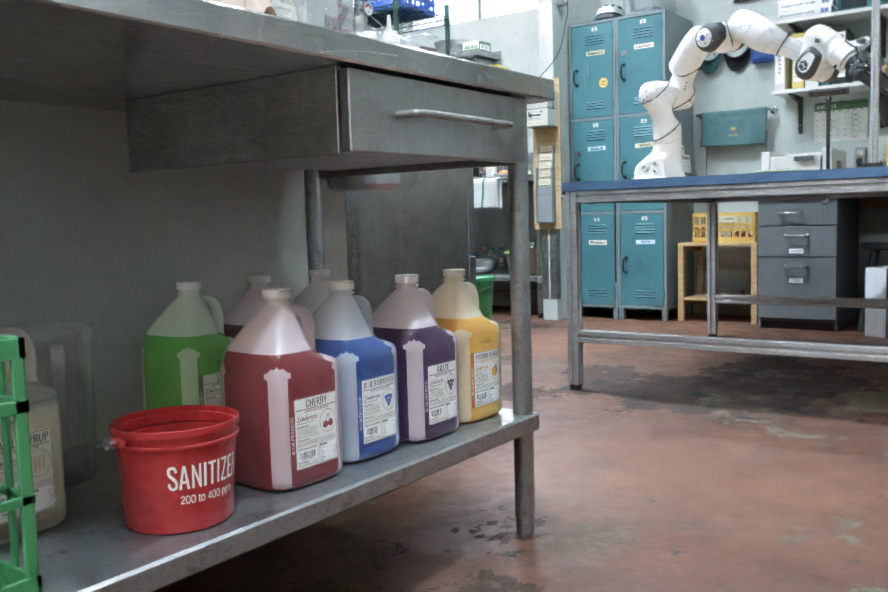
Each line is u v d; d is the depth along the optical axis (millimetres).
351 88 1228
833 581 1496
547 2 5209
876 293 4279
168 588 1544
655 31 5022
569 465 2235
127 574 985
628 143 5178
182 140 1442
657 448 2373
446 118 1339
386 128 1293
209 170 1886
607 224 5303
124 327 1728
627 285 5261
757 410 2791
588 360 3843
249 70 1261
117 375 1718
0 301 1527
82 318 1654
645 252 5175
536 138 5319
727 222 4998
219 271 1916
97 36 1010
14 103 1537
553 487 2058
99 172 1674
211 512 1120
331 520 1873
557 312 5354
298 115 1283
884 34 4736
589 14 5587
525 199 1678
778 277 4648
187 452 1089
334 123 1243
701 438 2465
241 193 1960
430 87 1377
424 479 2150
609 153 5255
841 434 2466
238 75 1301
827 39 2890
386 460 1417
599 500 1955
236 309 1659
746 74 5203
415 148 1350
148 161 1500
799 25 4874
